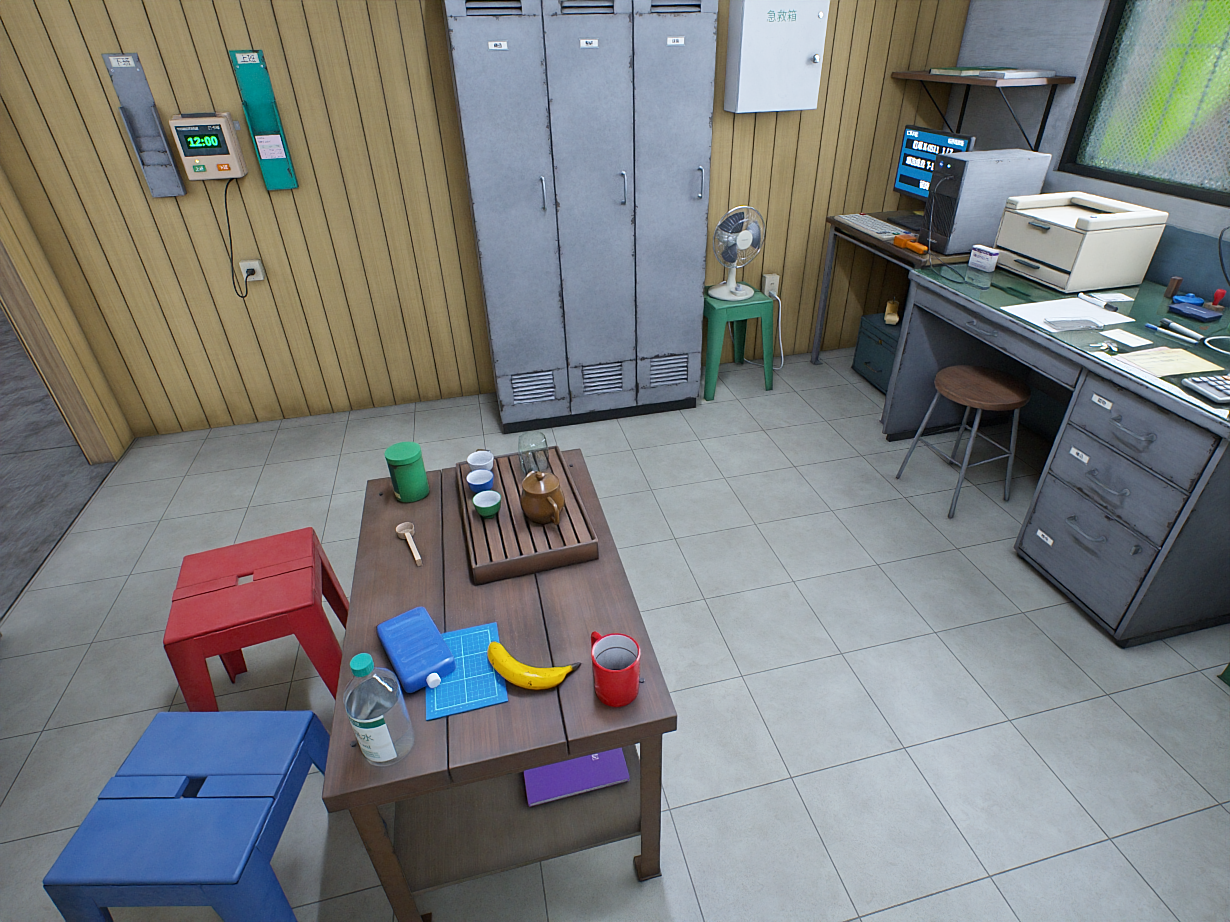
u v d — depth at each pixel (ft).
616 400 9.558
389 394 10.264
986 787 4.993
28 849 4.740
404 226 9.059
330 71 7.959
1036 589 6.731
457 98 7.171
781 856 4.604
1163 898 4.339
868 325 10.412
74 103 7.536
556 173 7.757
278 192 8.485
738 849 4.649
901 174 9.812
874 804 4.900
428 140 8.591
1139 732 5.356
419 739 3.418
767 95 8.852
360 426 9.820
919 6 9.215
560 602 4.223
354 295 9.371
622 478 8.546
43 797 5.065
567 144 7.622
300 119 8.140
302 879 4.536
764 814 4.853
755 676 5.890
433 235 9.211
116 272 8.510
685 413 9.969
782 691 5.751
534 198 7.842
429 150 8.653
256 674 6.011
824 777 5.084
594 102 7.463
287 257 8.921
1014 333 6.613
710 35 7.395
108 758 5.332
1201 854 4.564
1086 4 7.700
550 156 7.645
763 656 6.076
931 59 9.613
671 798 4.967
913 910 4.308
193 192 8.261
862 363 10.730
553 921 4.293
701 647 6.179
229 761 3.689
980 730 5.398
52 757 5.349
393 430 9.701
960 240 8.223
